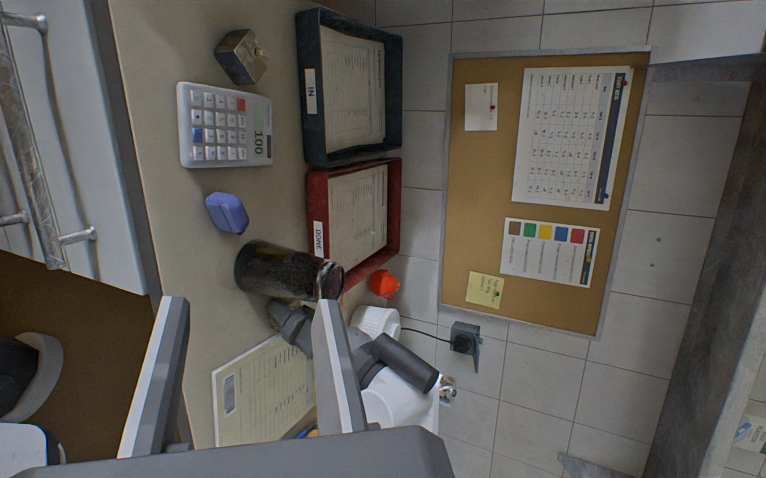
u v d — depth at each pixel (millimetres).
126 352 1186
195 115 454
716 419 634
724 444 636
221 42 486
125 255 461
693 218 786
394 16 933
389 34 812
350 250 840
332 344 139
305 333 573
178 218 469
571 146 832
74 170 459
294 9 603
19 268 916
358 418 118
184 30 442
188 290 496
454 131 933
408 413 476
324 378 139
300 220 693
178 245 474
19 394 776
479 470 1209
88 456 1120
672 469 864
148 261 455
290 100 625
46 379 830
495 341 1060
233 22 502
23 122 399
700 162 756
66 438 1059
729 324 703
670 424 912
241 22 514
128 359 1194
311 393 792
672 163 776
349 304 907
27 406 807
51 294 984
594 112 796
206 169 496
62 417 1043
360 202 852
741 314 665
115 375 1163
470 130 913
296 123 647
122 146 416
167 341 121
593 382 973
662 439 930
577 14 775
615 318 907
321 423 138
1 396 720
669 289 841
